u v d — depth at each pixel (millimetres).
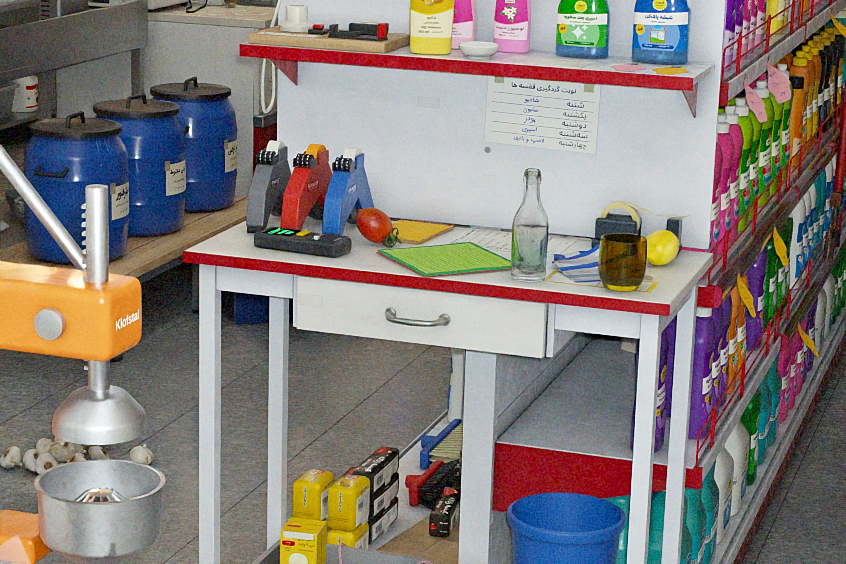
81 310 1574
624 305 3209
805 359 5371
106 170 5906
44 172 5840
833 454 5258
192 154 6638
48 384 5655
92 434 1595
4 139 9366
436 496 4433
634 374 4254
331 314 3390
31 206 1670
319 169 3619
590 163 3582
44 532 1627
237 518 4679
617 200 3581
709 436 3861
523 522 3437
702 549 3967
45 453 4908
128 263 5995
